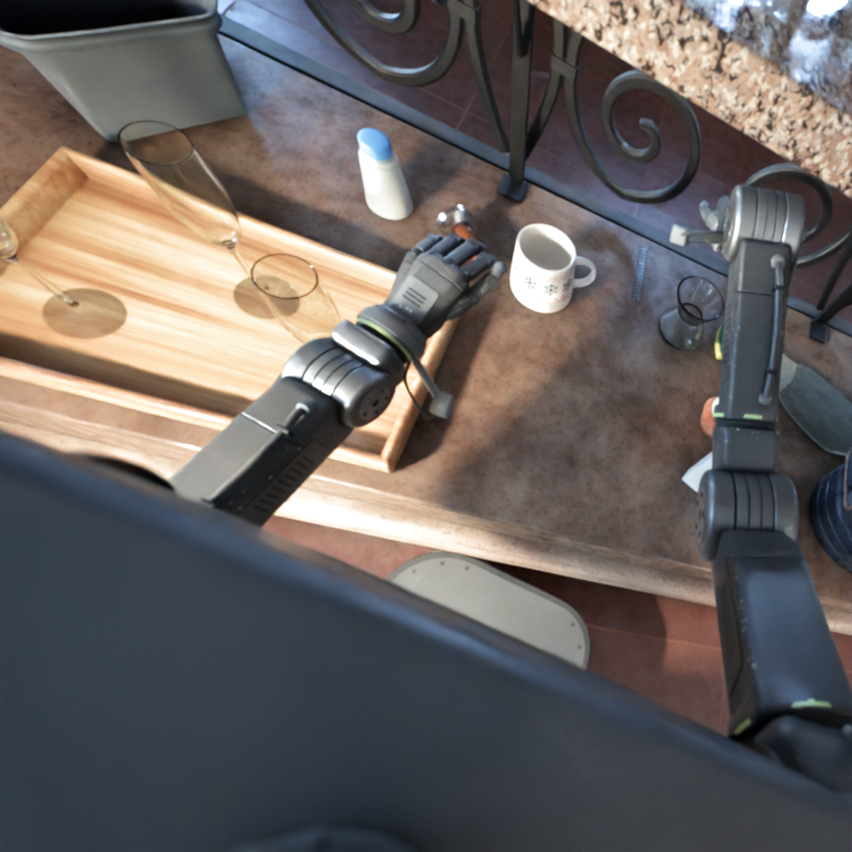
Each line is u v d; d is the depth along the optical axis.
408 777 0.103
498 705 0.113
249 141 0.646
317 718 0.099
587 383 0.756
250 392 0.562
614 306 0.817
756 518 0.410
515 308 0.740
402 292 0.466
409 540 0.699
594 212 0.870
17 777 0.081
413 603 0.145
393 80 0.714
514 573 1.192
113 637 0.090
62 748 0.084
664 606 1.330
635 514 0.728
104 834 0.083
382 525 0.679
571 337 0.767
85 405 0.505
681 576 0.842
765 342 0.434
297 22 1.357
